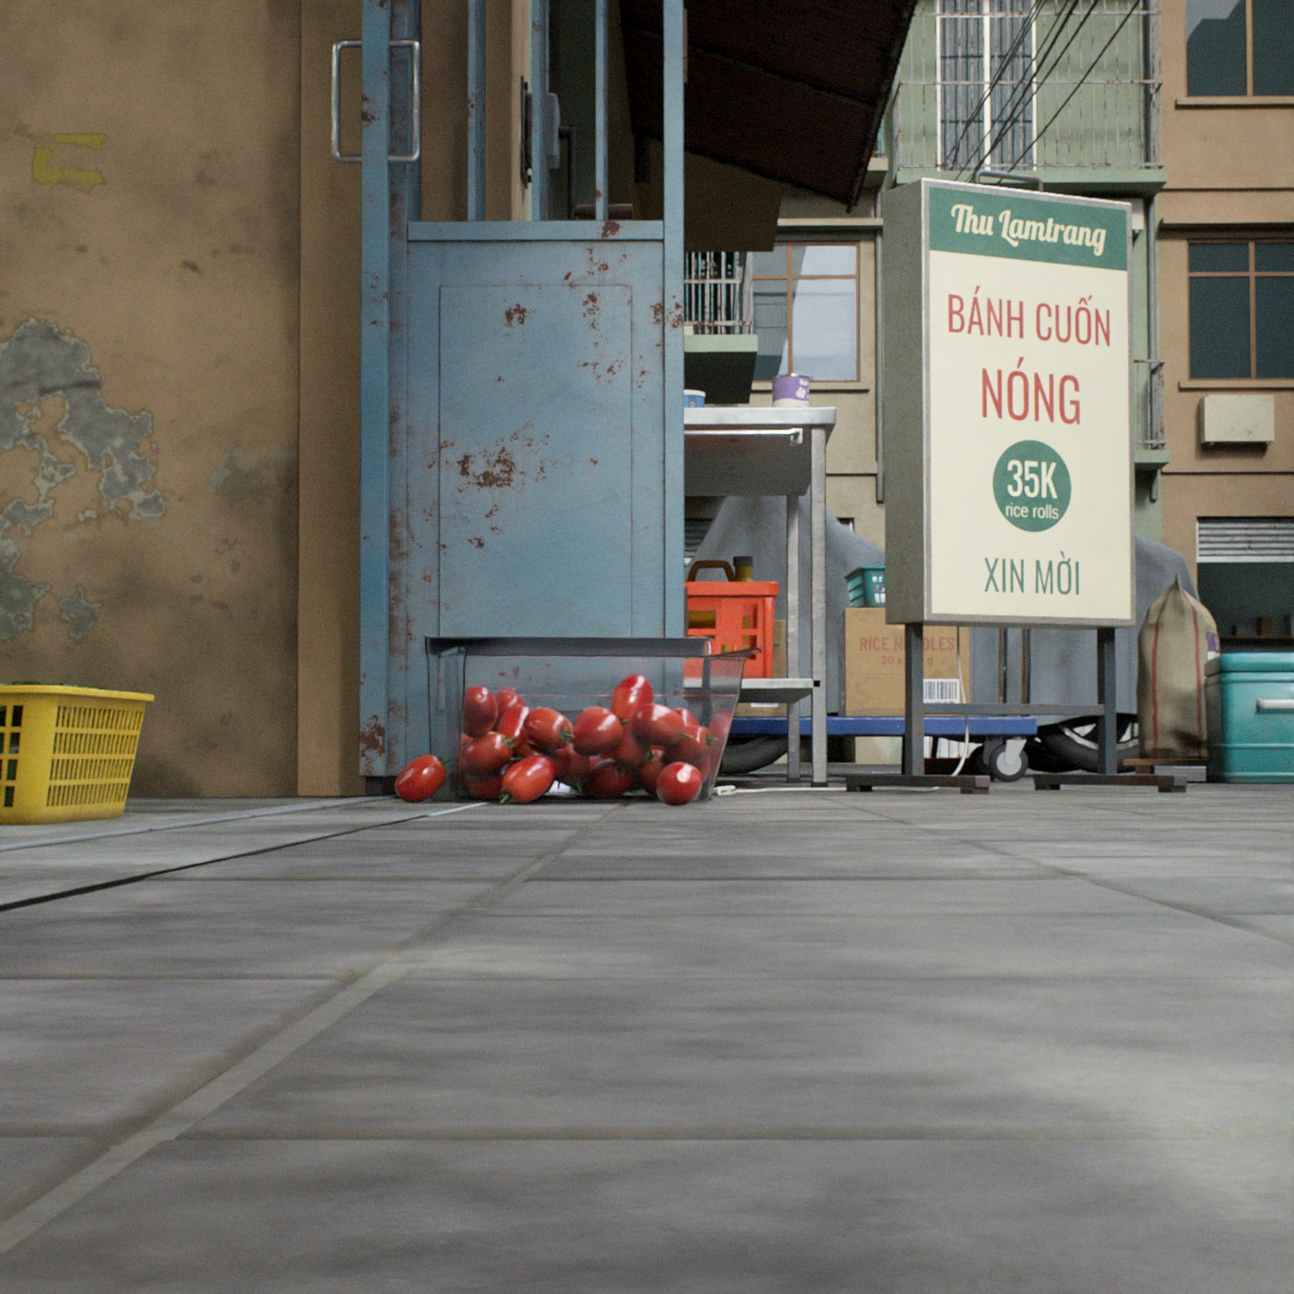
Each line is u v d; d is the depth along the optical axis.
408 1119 0.439
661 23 10.244
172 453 4.085
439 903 1.096
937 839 1.868
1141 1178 0.372
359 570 4.069
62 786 2.396
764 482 6.005
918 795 4.232
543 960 0.792
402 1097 0.467
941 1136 0.424
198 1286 0.296
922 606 4.354
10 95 4.117
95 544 4.081
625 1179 0.372
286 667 4.064
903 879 1.321
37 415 4.092
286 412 4.083
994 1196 0.357
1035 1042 0.550
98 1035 0.566
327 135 4.101
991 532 4.417
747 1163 0.387
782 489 6.162
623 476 3.831
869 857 1.530
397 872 1.366
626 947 0.845
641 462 3.835
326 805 3.148
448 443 3.836
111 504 4.082
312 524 4.074
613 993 0.670
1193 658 6.505
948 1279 0.299
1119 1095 0.464
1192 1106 0.449
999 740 6.853
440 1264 0.309
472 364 3.841
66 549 4.082
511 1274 0.303
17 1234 0.345
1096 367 4.535
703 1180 0.371
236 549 4.075
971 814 2.814
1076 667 8.115
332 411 4.081
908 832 2.120
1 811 2.334
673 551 3.822
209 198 4.102
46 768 2.342
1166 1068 0.503
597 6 3.865
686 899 1.131
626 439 3.834
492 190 4.091
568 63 7.819
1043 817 2.638
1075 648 8.120
